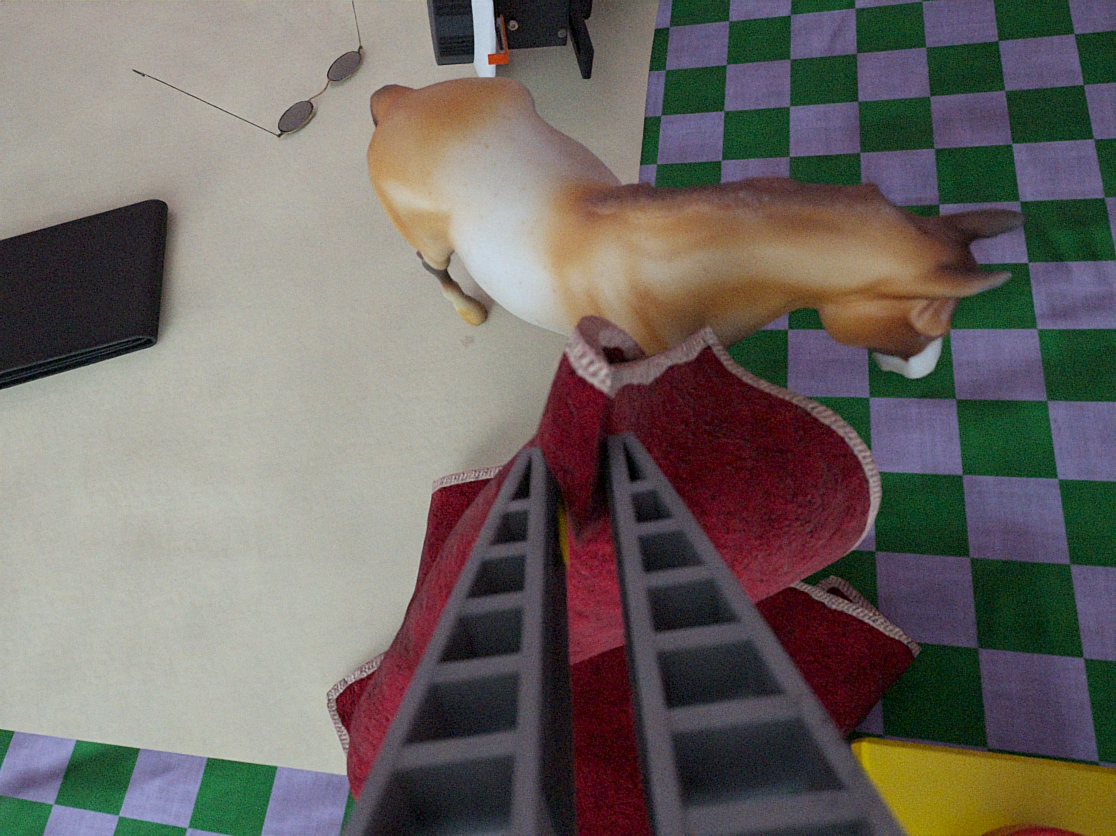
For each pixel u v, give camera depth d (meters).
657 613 0.093
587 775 0.232
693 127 0.352
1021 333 0.280
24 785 0.290
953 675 0.240
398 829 0.074
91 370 0.369
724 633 0.082
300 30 0.442
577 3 0.356
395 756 0.075
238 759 0.276
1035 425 0.265
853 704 0.227
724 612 0.089
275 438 0.330
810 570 0.169
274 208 0.388
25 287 0.379
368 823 0.069
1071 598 0.242
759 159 0.337
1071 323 0.277
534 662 0.083
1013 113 0.319
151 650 0.301
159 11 0.480
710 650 0.082
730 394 0.162
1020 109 0.319
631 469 0.123
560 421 0.117
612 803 0.227
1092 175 0.300
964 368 0.279
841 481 0.154
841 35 0.356
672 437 0.147
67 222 0.396
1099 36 0.325
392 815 0.073
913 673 0.242
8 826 0.285
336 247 0.368
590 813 0.226
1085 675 0.232
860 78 0.343
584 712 0.243
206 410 0.344
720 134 0.347
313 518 0.310
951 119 0.324
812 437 0.154
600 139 0.360
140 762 0.284
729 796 0.077
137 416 0.351
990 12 0.343
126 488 0.336
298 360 0.345
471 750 0.074
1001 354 0.278
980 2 0.346
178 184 0.410
